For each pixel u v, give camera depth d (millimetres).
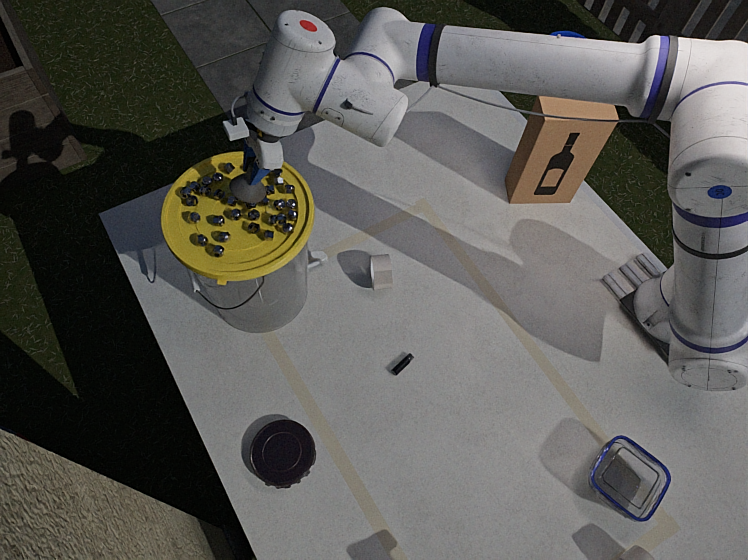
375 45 987
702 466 1388
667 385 1484
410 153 1818
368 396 1432
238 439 1366
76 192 2730
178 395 2284
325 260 1563
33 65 2412
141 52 3205
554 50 935
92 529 748
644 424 1431
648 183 2926
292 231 1203
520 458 1376
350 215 1693
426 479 1343
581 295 1600
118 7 3371
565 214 1732
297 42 881
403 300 1566
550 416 1430
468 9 3517
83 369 2316
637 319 1532
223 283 1157
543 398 1451
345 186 1743
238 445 1359
